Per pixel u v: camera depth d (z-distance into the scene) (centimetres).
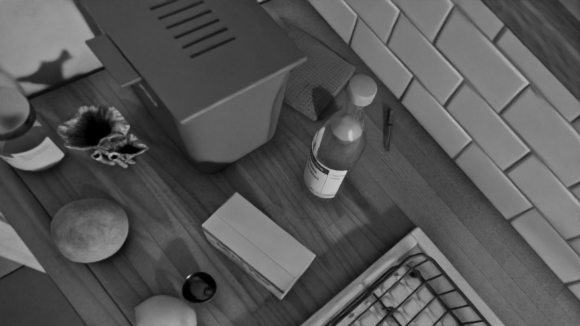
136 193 57.8
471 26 54.2
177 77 44.1
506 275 68.5
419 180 70.6
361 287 59.1
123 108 61.6
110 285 52.9
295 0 77.7
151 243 56.0
